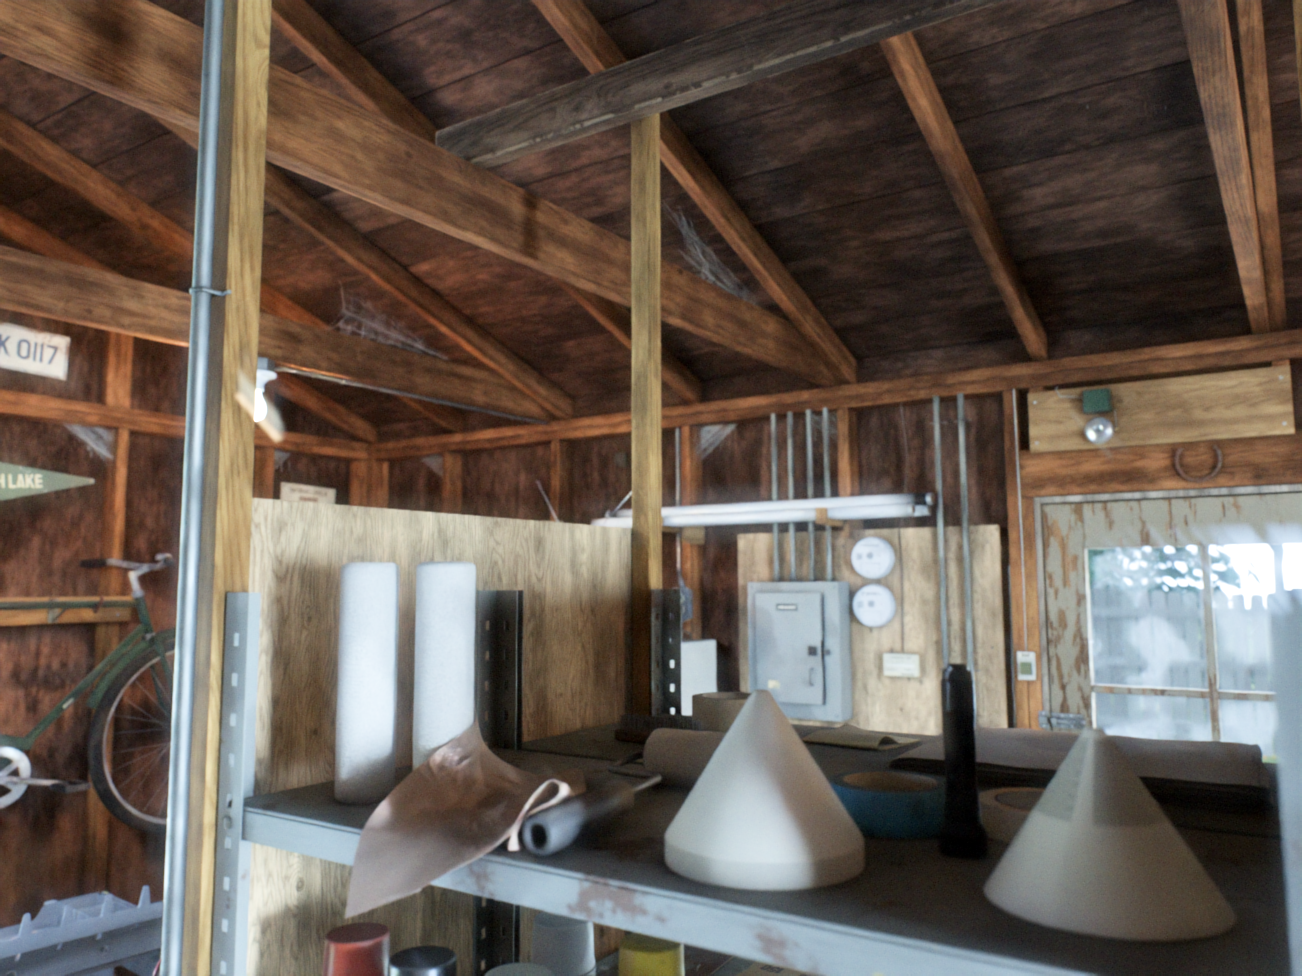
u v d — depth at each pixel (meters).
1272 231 2.274
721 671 3.494
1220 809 0.893
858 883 0.676
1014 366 2.931
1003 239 2.594
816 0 1.466
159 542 3.749
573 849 0.766
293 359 2.925
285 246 3.266
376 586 0.950
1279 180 2.246
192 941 0.930
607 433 3.756
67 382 3.504
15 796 2.896
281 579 1.064
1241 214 1.752
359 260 3.108
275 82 1.494
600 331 3.429
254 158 1.023
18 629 3.322
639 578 1.602
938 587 2.981
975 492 3.051
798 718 3.199
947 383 3.040
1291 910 0.468
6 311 3.352
